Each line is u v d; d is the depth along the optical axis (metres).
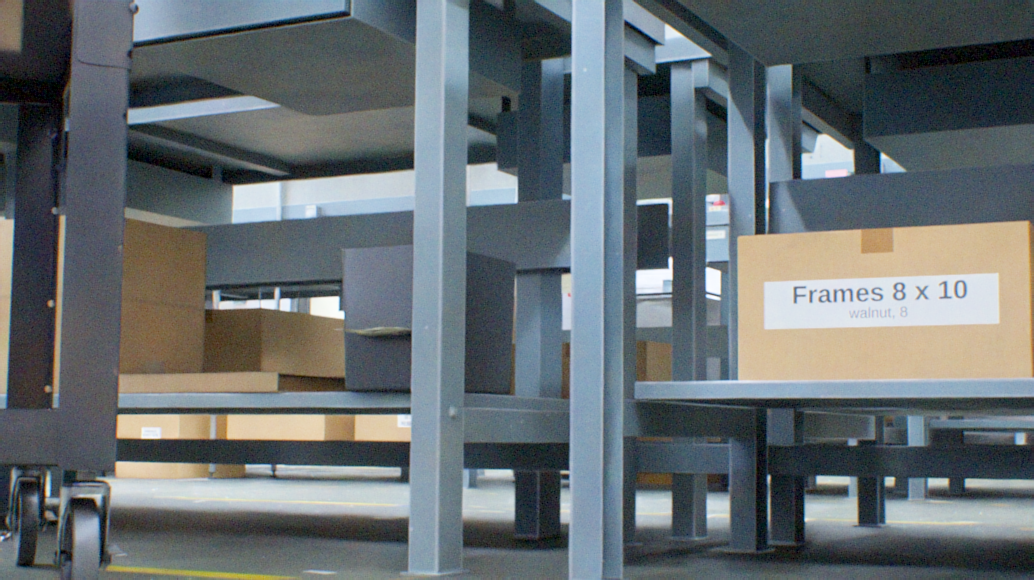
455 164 1.952
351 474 6.783
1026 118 2.578
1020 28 1.976
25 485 1.962
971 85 2.626
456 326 1.940
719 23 1.965
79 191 1.391
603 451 1.852
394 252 2.026
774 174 2.555
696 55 2.615
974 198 2.251
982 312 1.759
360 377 2.041
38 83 2.026
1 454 1.348
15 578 1.804
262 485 5.202
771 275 1.874
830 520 3.254
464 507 3.715
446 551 1.898
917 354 1.788
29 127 2.018
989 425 4.363
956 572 1.993
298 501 3.960
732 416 2.231
